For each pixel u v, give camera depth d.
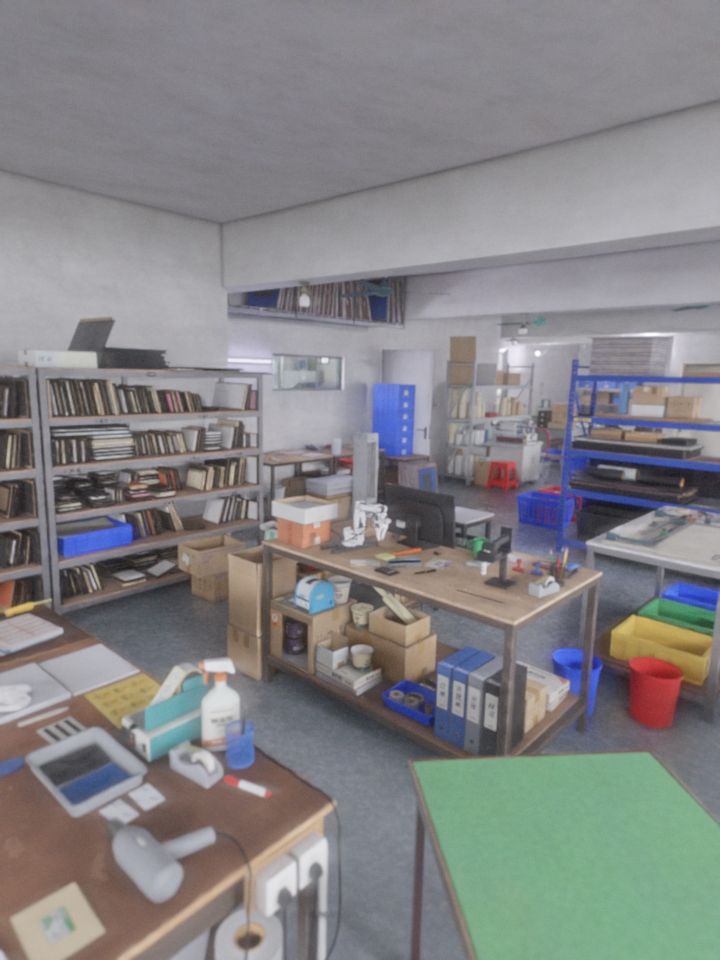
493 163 3.846
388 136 3.522
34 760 1.708
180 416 4.793
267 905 1.426
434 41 2.527
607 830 1.614
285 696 3.518
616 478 6.296
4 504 4.139
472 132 3.442
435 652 3.454
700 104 3.084
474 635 4.392
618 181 3.373
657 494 5.827
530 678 3.224
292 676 3.482
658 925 1.352
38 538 4.154
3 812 1.546
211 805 1.573
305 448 8.600
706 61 2.676
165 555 5.246
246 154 3.877
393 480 8.943
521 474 9.987
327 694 3.294
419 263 4.298
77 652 2.359
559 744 3.140
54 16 2.451
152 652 4.022
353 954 2.009
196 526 5.184
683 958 1.282
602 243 3.513
